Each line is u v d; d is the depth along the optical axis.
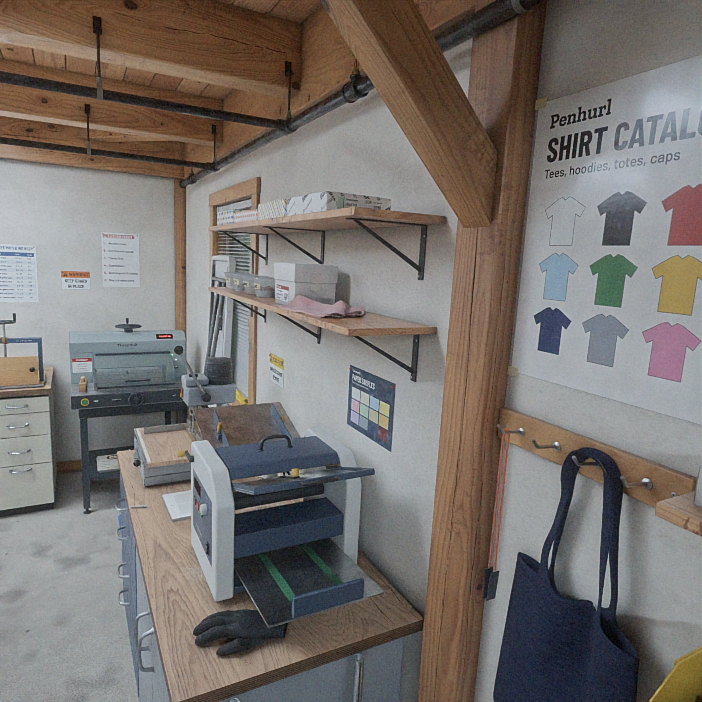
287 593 1.389
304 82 2.039
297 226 1.806
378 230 1.646
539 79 1.067
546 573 1.039
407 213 1.292
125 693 2.192
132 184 4.160
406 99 0.985
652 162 0.864
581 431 1.008
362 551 1.817
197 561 1.684
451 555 1.266
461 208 1.131
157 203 4.270
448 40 1.160
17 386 3.426
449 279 1.344
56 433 4.219
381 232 1.630
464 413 1.205
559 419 1.053
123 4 1.751
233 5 1.909
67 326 4.122
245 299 2.023
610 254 0.938
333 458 1.638
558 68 1.025
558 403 1.054
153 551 1.727
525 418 1.108
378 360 1.674
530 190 1.095
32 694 2.164
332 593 1.327
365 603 1.519
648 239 0.875
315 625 1.418
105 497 3.901
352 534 1.647
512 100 1.046
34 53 2.495
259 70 1.991
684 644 0.849
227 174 3.183
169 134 2.994
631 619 0.929
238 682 1.220
